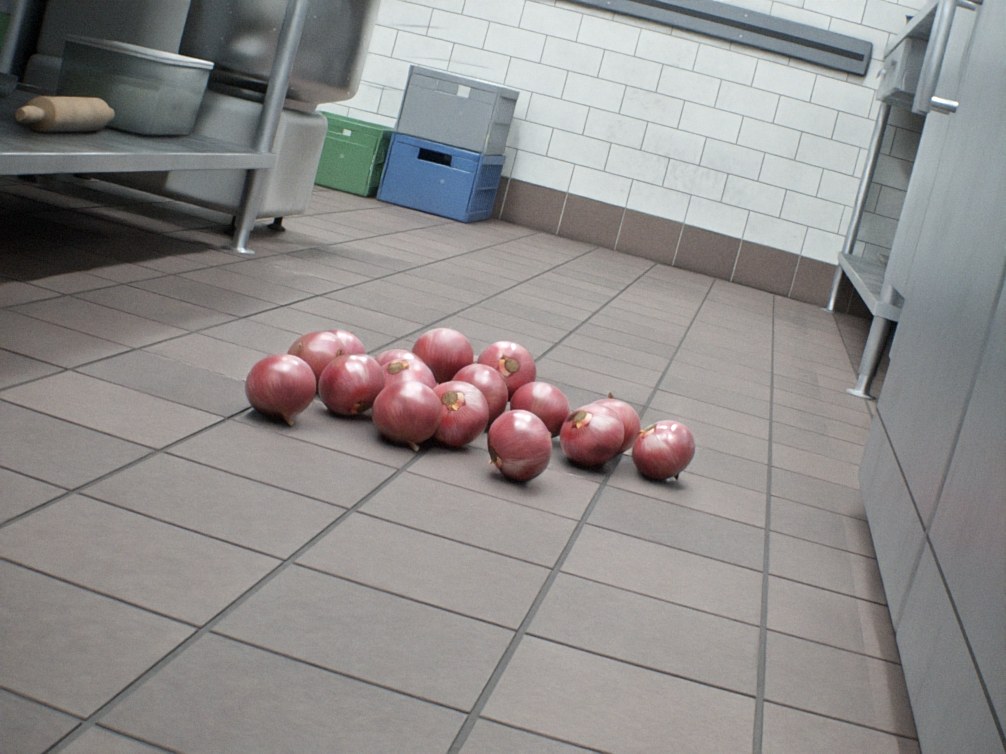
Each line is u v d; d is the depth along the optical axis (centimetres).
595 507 171.7
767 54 505.0
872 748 116.6
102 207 312.5
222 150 274.4
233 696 97.8
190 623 108.3
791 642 139.5
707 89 509.6
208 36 312.5
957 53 254.9
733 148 510.5
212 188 316.7
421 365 188.7
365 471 162.1
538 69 517.8
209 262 275.6
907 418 167.1
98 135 244.8
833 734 117.8
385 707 102.7
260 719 95.5
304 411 181.6
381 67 526.1
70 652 97.2
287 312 244.9
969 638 100.4
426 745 98.2
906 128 500.5
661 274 479.1
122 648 100.4
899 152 501.8
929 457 142.8
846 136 504.0
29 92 320.9
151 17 323.7
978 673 94.0
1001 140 149.3
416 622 120.9
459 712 105.6
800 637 141.9
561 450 196.2
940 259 175.5
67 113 229.3
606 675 119.6
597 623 131.8
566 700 112.3
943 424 139.8
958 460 126.0
